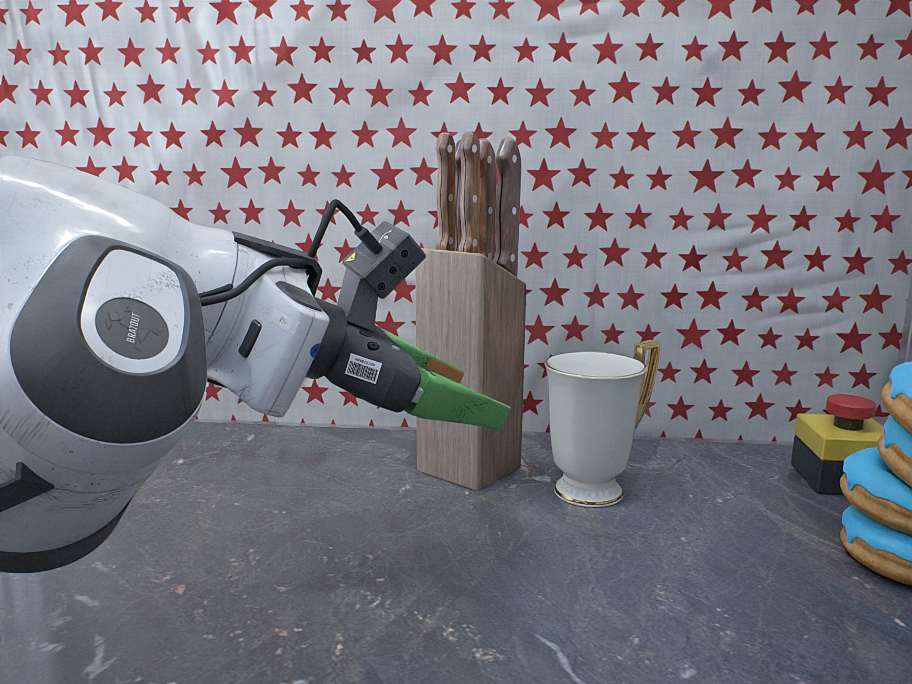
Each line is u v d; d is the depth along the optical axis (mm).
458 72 715
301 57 725
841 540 552
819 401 758
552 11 694
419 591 498
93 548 409
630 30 691
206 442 768
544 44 701
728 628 460
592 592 498
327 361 467
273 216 766
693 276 740
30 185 357
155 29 732
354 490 655
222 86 739
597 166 723
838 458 644
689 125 706
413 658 430
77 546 389
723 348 754
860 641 448
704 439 779
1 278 331
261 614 471
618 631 456
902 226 710
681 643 445
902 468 494
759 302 740
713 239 729
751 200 717
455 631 455
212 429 806
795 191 711
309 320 386
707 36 686
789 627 461
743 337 750
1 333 316
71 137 766
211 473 689
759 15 678
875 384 748
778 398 761
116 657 429
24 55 751
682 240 732
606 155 720
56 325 310
